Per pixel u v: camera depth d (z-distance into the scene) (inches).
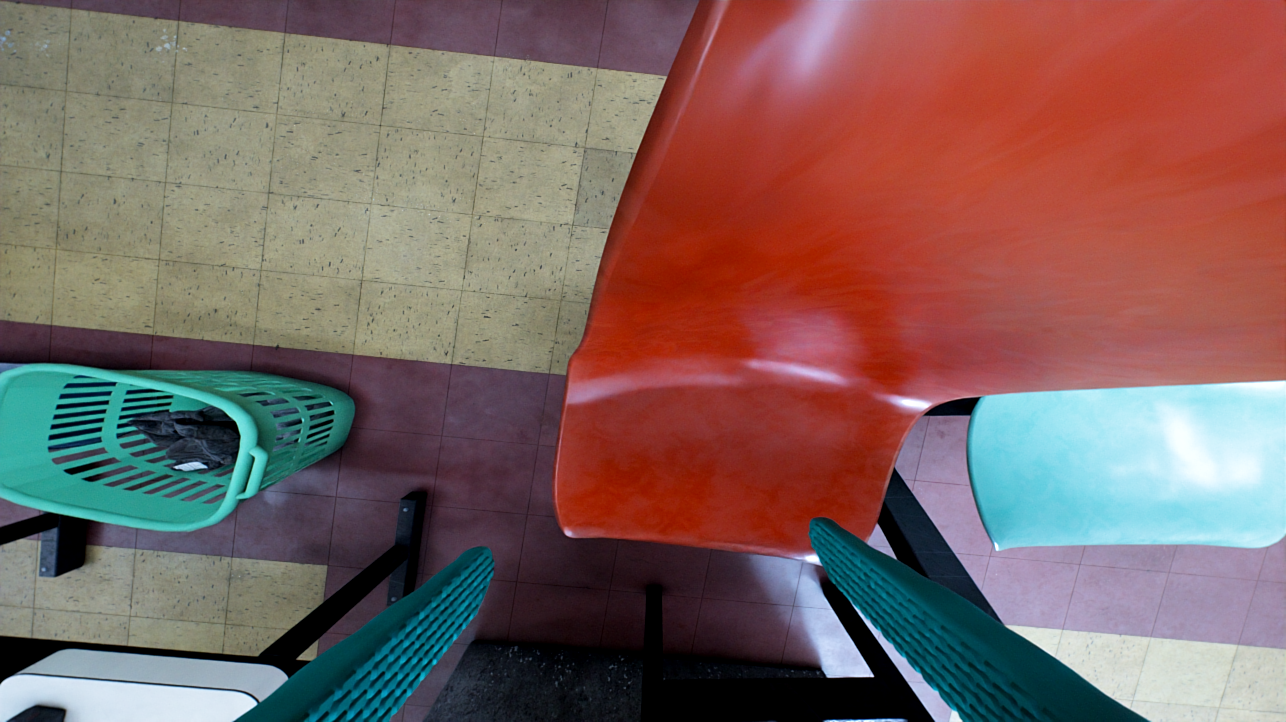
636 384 14.07
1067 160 1.98
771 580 33.36
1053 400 14.81
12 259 30.62
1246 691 34.67
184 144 30.13
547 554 32.95
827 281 4.47
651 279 3.92
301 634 22.00
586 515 13.77
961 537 33.27
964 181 2.20
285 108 30.02
